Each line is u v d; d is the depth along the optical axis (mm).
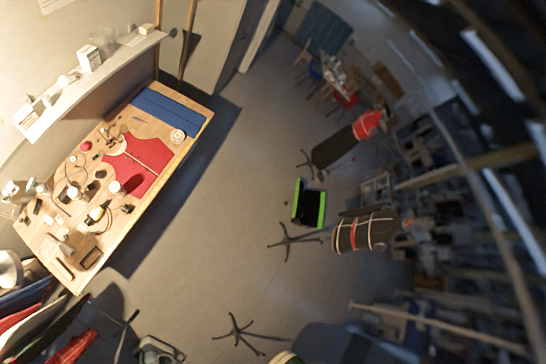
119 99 1368
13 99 611
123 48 865
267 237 1854
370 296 1268
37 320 574
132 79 1341
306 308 1444
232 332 1363
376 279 1382
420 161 1662
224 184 2090
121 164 1162
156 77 1586
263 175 2156
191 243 1826
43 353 1153
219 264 1742
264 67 3089
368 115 1022
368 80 2847
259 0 1286
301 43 3822
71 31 643
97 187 1102
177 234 1859
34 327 545
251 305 1544
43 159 1008
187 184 2074
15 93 604
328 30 2768
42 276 1071
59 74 758
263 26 1924
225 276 1690
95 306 1425
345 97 2047
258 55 3262
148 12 944
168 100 1381
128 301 1564
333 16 2301
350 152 2446
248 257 1768
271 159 2252
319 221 1713
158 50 1311
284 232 1808
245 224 1914
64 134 1061
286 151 2319
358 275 1505
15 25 405
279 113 2599
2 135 653
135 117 1296
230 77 2837
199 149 2252
